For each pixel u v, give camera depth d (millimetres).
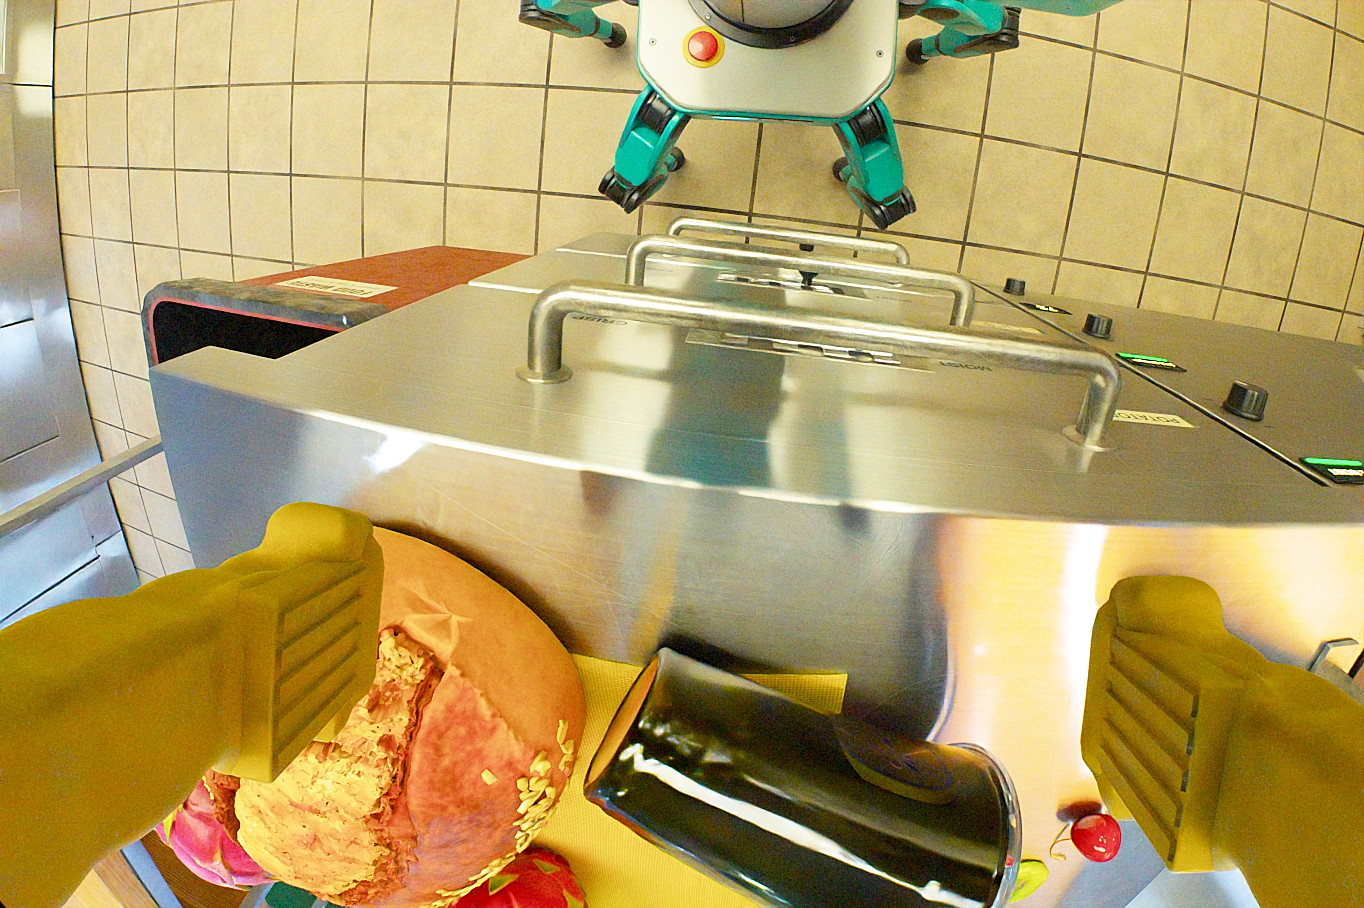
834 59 603
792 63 608
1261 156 924
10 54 960
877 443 258
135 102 1121
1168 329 696
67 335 1288
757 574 198
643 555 200
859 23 590
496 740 153
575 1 680
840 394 316
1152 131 944
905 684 206
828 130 1012
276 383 217
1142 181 970
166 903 382
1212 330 740
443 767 142
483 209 1107
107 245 1230
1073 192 992
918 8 614
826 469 208
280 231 1163
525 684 172
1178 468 249
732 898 259
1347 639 186
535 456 195
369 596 84
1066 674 200
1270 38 863
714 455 210
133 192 1182
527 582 209
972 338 266
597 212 1088
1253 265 978
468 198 1104
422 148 1088
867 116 639
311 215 1146
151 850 578
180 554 1484
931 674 204
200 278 582
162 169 1158
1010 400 332
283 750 54
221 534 225
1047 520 183
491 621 182
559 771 170
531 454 196
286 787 132
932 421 289
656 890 264
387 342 314
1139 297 1024
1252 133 916
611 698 219
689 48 605
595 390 285
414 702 145
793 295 574
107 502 1438
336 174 1118
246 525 221
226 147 1127
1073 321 640
